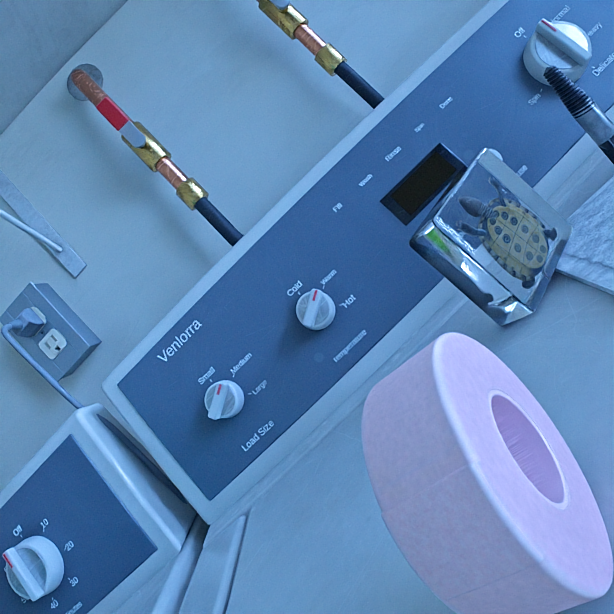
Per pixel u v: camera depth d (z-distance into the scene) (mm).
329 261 430
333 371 418
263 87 598
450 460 88
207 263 614
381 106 443
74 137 602
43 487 457
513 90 418
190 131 602
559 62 392
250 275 442
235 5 590
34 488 459
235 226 611
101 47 593
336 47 594
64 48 568
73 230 611
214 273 452
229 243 571
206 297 448
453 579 86
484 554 82
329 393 418
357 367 417
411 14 591
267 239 444
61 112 599
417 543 89
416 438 94
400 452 96
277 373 427
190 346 445
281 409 423
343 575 191
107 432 478
